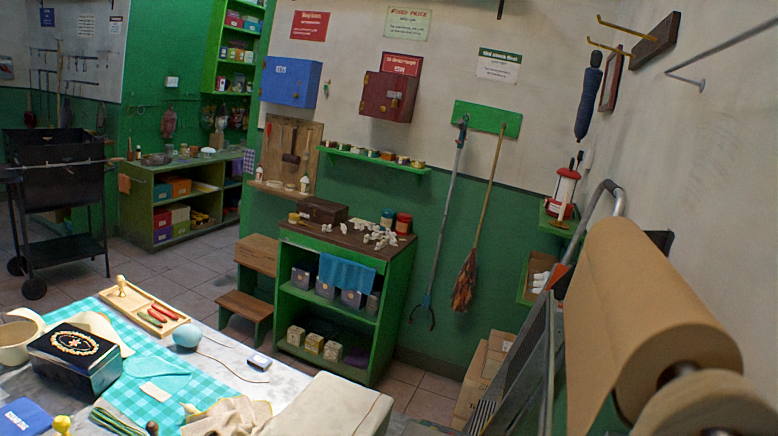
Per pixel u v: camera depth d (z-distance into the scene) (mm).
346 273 1825
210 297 2616
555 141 1828
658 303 279
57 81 2952
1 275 2148
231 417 697
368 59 2030
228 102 3995
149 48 2840
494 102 1880
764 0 371
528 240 1980
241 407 773
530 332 1236
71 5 2748
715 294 369
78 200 2146
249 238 2364
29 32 3033
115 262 2711
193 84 3454
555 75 1755
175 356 872
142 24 2688
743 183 358
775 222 288
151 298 1049
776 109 317
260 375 895
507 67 1817
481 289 2120
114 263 2693
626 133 1047
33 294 1995
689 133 551
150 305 1029
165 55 3024
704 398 177
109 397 687
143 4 2625
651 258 371
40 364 654
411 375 2283
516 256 2018
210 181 3667
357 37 2020
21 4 2936
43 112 3210
